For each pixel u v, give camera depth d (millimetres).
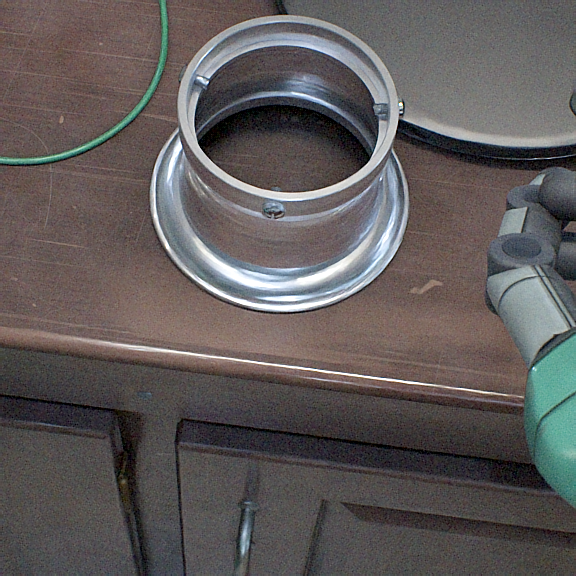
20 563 985
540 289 392
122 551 898
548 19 639
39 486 788
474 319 598
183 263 600
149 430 741
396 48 638
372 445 701
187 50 656
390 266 608
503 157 629
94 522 843
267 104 632
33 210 613
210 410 681
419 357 588
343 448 698
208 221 581
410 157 634
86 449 717
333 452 697
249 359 585
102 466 739
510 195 441
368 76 575
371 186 576
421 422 659
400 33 640
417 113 626
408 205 619
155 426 734
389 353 589
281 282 591
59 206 615
